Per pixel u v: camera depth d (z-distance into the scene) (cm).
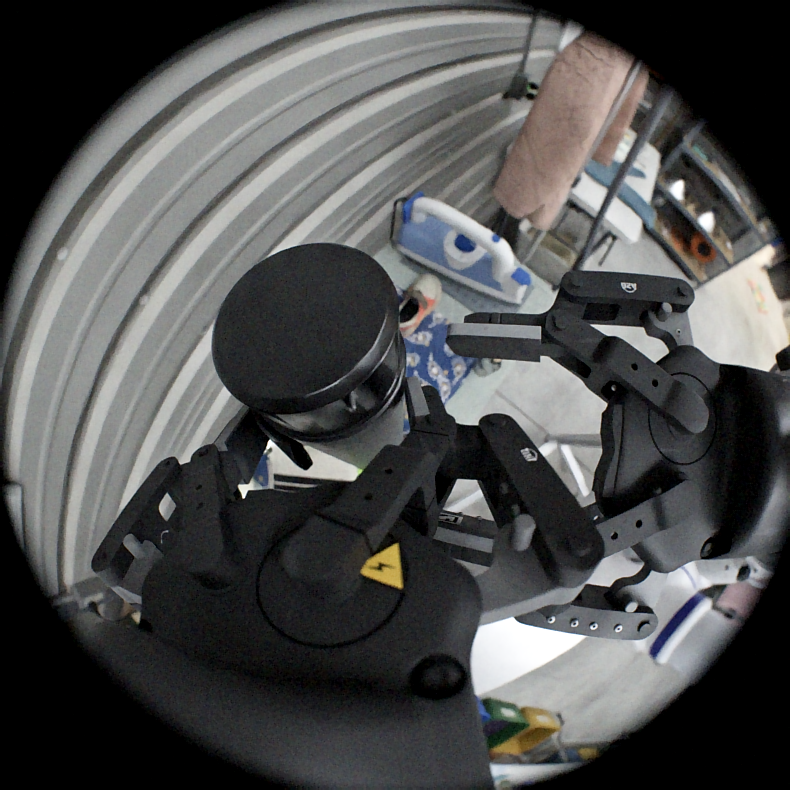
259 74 15.7
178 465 8.8
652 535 6.4
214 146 19.7
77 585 25.2
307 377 7.7
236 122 19.1
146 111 9.3
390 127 38.5
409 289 56.7
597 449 136.4
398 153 48.0
